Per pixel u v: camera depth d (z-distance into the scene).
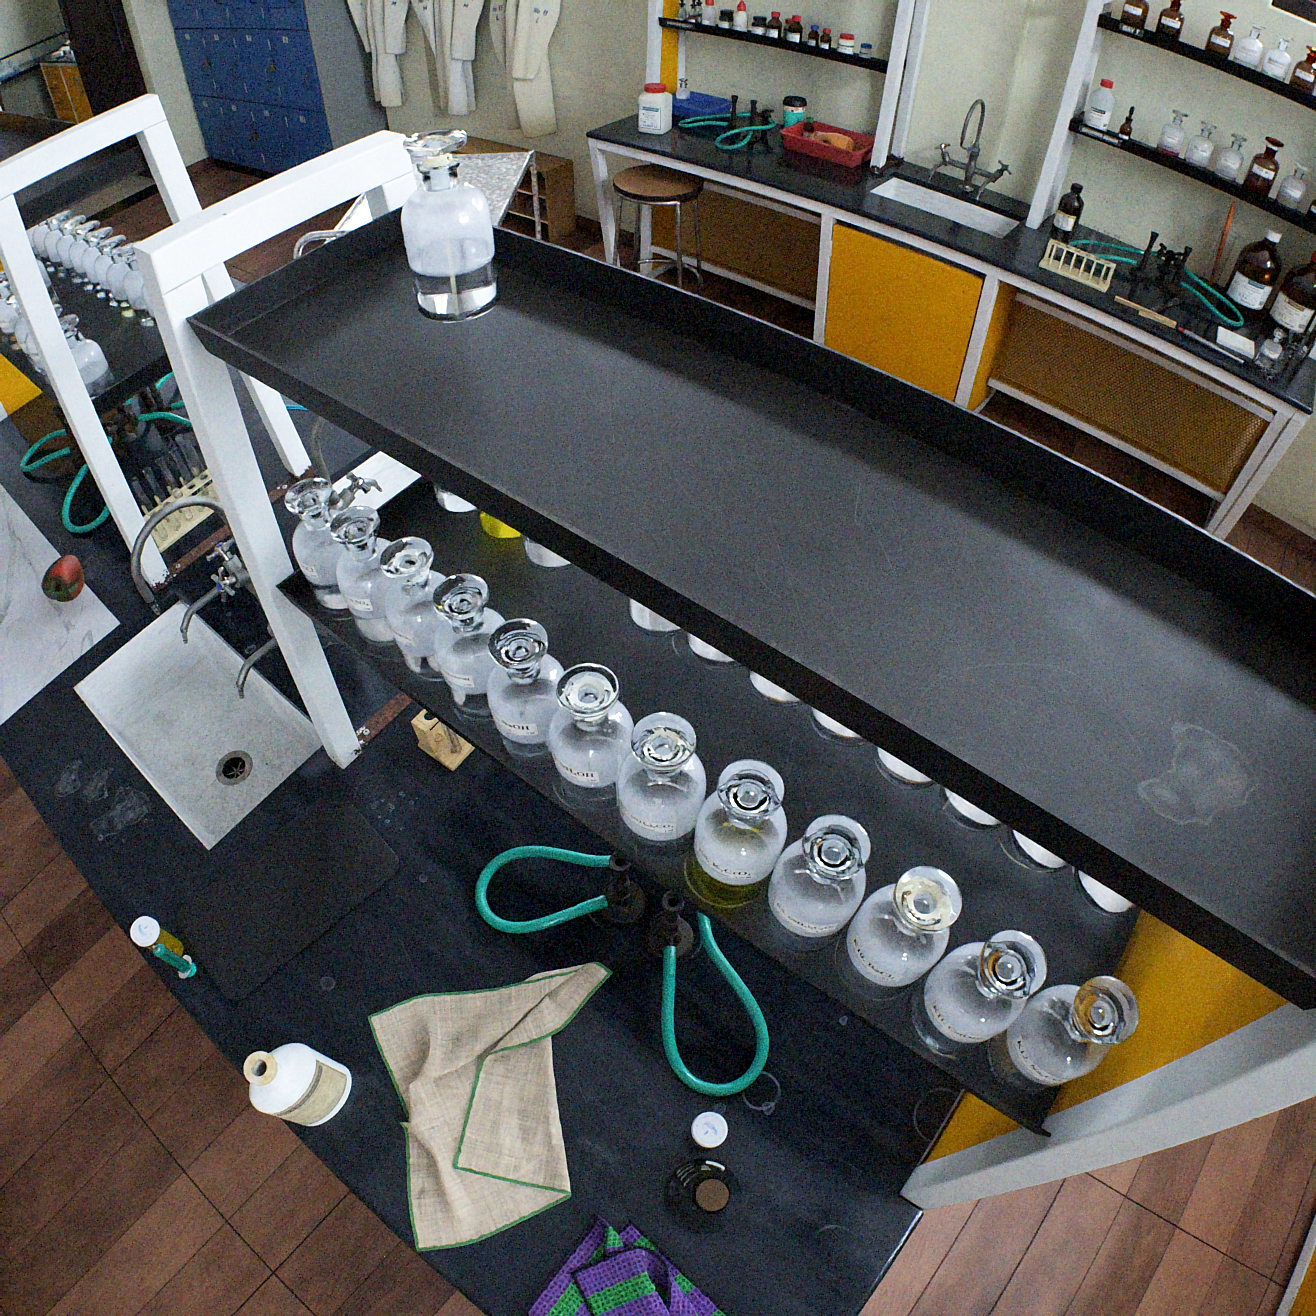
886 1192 0.843
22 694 1.238
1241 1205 1.407
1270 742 0.427
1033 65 2.155
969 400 2.728
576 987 0.993
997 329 2.559
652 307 0.656
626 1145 0.880
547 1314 0.755
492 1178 0.852
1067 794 0.410
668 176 2.790
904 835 0.752
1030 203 2.495
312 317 0.684
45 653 1.291
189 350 0.652
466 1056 0.928
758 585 0.493
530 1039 0.943
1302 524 2.553
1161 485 2.806
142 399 1.666
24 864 1.877
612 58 3.061
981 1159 0.674
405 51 3.530
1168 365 2.311
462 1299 1.366
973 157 2.375
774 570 0.501
